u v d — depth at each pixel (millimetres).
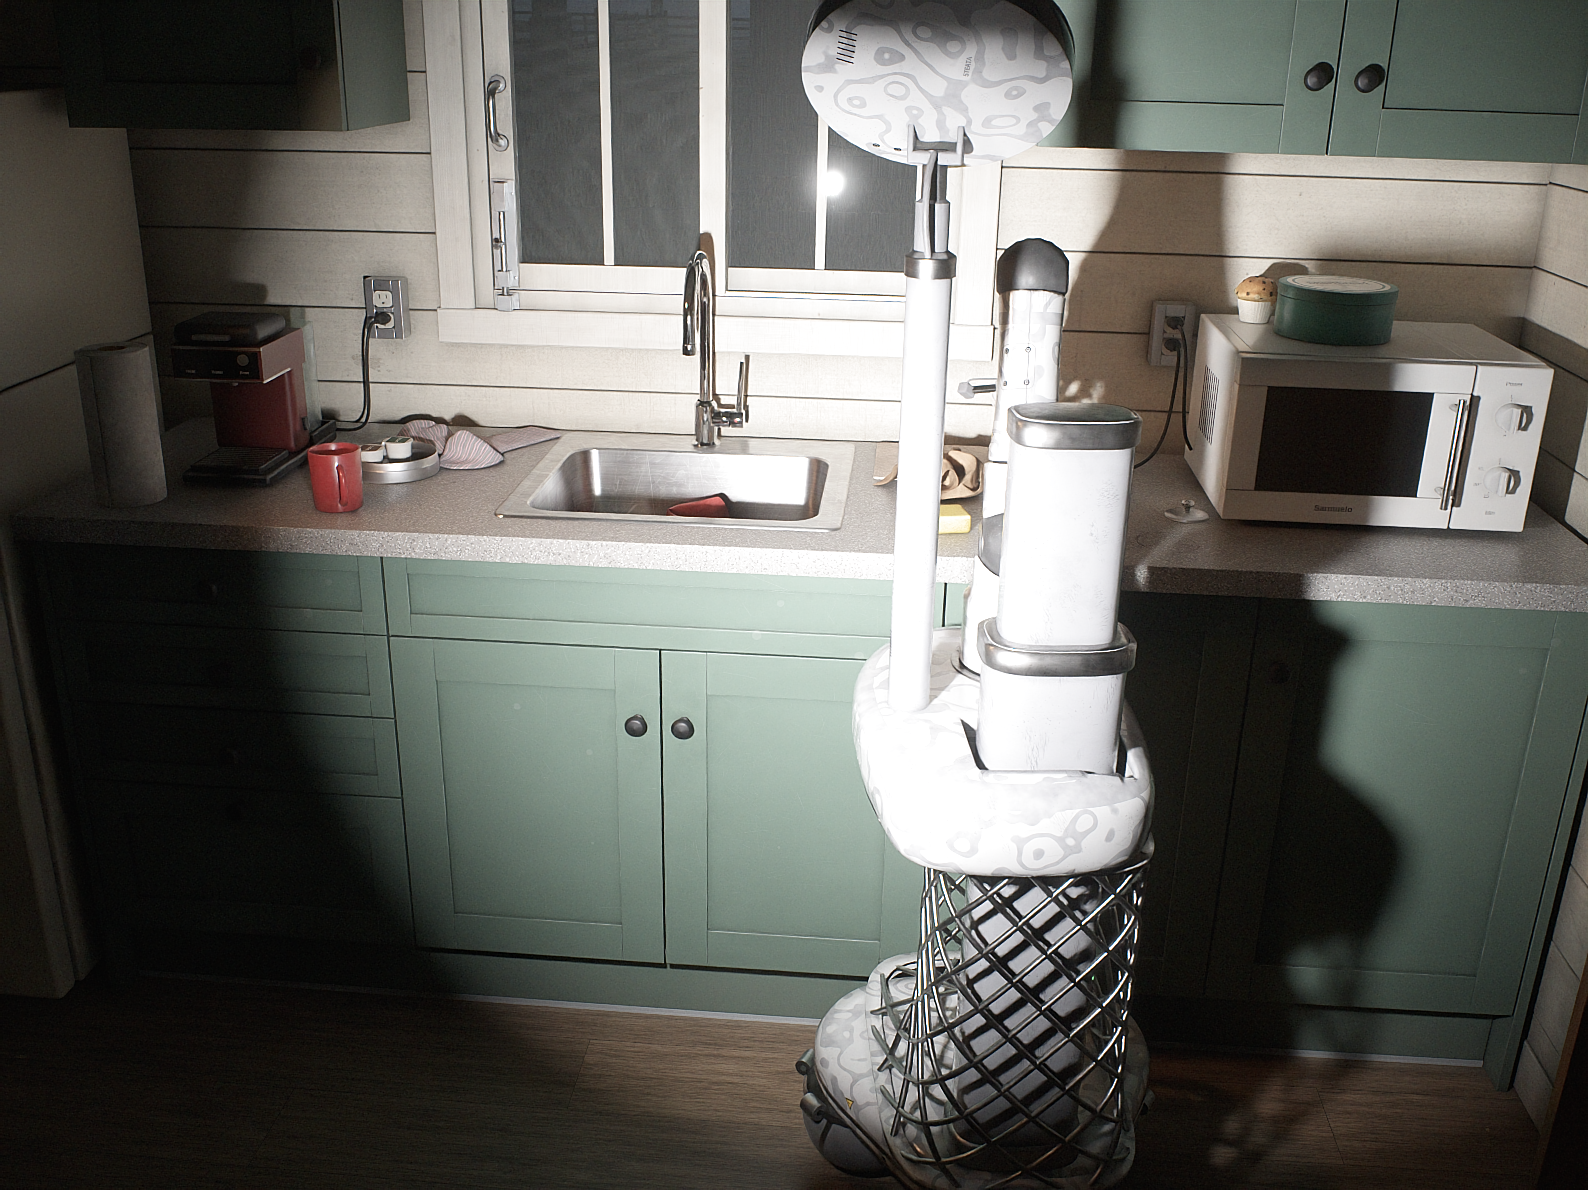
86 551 2296
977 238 2579
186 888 2515
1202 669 2204
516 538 2182
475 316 2704
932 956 1807
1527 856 2267
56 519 2236
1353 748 2237
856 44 1475
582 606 2264
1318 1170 2250
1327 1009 2470
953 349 2650
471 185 2639
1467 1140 2314
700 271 2526
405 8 2540
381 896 2476
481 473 2490
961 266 2599
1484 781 2237
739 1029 2553
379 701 2344
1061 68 1475
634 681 2292
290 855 2472
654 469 2647
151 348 2720
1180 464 2618
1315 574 2095
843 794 2340
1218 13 2145
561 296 2696
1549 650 2147
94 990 2615
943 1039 2127
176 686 2367
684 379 2733
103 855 2497
